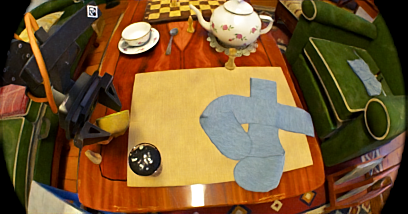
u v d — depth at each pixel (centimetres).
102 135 24.2
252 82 45.5
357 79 62.0
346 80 61.3
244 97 44.7
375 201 65.4
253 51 53.7
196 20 61.3
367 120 44.2
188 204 33.0
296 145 39.0
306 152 38.1
